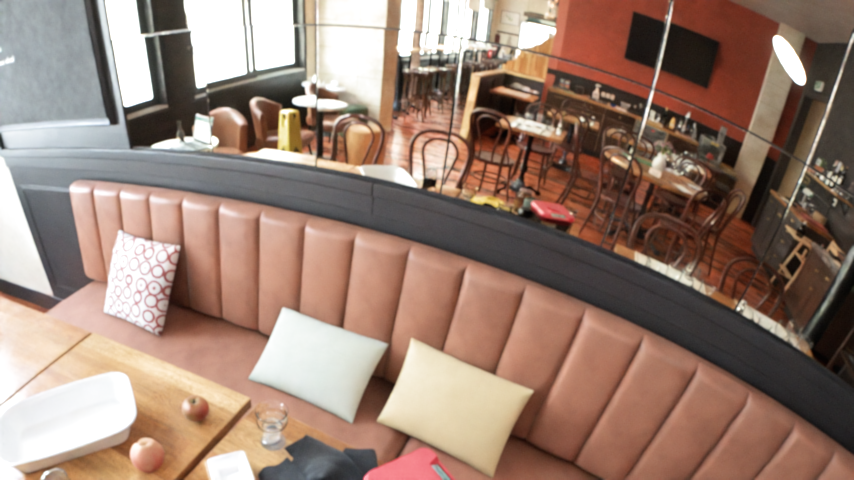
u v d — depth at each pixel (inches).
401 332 57.43
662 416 42.65
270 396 64.35
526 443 57.53
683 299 36.26
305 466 42.27
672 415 41.98
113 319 78.45
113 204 70.50
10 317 62.84
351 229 53.76
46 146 74.06
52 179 80.22
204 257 67.59
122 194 68.41
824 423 31.56
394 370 61.67
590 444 50.60
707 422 39.17
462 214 45.83
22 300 123.73
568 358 46.48
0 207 97.09
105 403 49.43
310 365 61.60
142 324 73.88
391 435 59.30
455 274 48.57
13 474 44.60
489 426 52.51
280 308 65.99
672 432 42.70
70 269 99.65
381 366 62.86
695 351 39.33
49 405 47.98
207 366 68.87
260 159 55.70
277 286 63.75
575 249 40.77
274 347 64.11
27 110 68.11
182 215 65.37
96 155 68.57
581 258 40.99
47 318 61.53
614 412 46.24
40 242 97.98
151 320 72.67
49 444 46.33
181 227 66.69
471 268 47.89
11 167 83.20
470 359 53.88
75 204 75.20
